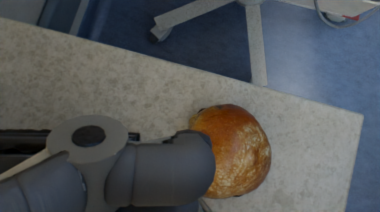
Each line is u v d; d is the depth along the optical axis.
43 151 0.101
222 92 0.612
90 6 1.407
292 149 0.611
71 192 0.095
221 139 0.542
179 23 1.392
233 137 0.546
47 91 0.582
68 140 0.102
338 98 1.542
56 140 0.102
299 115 0.621
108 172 0.101
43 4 1.083
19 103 0.575
